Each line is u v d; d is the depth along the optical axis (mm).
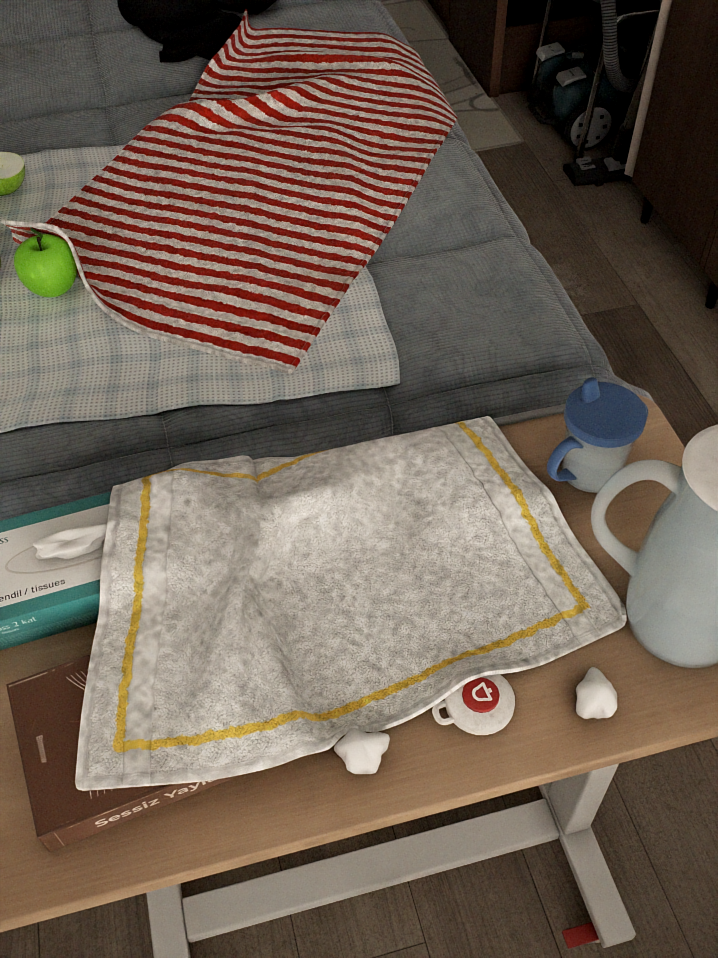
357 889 1436
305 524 929
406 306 1259
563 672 847
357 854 1469
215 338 1215
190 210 1393
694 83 2153
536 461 1004
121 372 1185
